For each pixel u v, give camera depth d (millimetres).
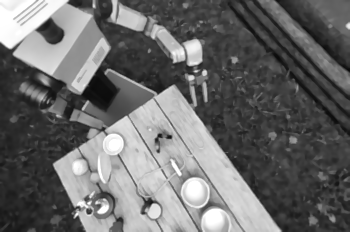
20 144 1892
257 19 1835
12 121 1941
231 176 1017
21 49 792
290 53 1721
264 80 1877
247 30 1993
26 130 1917
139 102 1649
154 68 1972
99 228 1005
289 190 1672
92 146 1093
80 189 1049
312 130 1744
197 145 1059
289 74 1874
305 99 1818
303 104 1810
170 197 1014
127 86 1684
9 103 1983
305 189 1667
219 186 1011
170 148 1065
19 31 629
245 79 1843
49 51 784
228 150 1766
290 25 1610
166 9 2099
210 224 969
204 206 996
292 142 1747
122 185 1041
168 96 1125
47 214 1749
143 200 1020
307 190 1665
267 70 1895
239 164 1737
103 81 1437
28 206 1772
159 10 2102
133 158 1066
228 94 1871
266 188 1685
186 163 1044
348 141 1700
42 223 1737
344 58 1497
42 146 1874
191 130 1078
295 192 1666
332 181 1670
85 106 1670
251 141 1770
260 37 1906
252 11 1826
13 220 1757
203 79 904
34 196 1786
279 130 1776
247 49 1952
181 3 2102
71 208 1747
